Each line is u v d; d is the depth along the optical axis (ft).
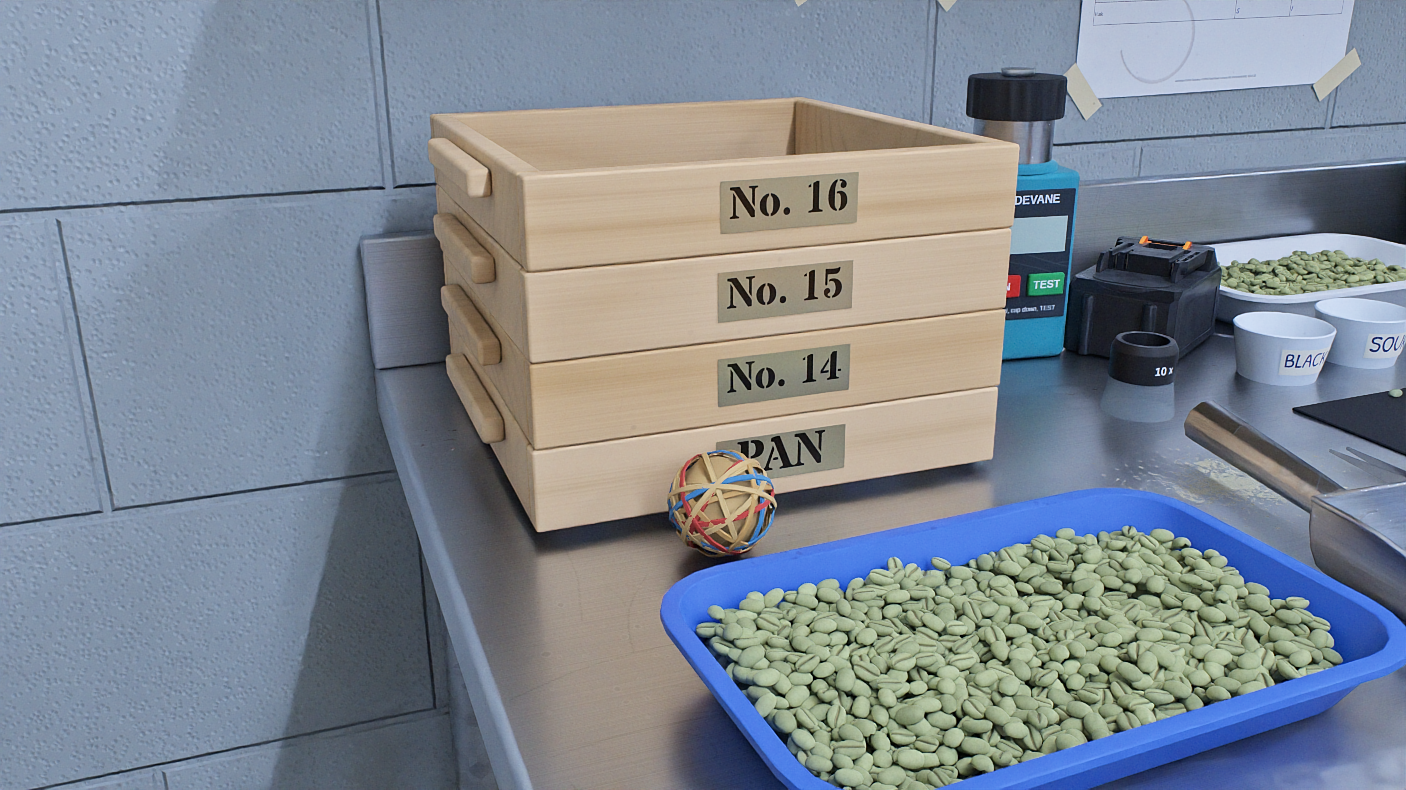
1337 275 3.161
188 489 2.685
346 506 2.825
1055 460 2.171
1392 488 1.734
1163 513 1.751
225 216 2.531
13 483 2.552
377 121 2.577
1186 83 3.266
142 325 2.542
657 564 1.801
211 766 2.914
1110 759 1.199
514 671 1.529
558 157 2.464
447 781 3.160
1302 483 1.822
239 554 2.772
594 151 2.488
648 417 1.855
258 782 2.971
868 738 1.308
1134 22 3.150
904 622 1.510
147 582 2.718
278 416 2.703
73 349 2.510
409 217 2.665
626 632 1.617
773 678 1.359
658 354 1.827
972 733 1.302
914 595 1.541
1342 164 3.479
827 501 2.009
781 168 1.802
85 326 2.504
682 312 1.818
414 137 2.614
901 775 1.223
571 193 1.696
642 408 1.846
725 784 1.316
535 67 2.657
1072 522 1.762
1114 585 1.597
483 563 1.806
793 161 1.806
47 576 2.638
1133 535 1.723
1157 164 3.329
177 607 2.761
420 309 2.666
